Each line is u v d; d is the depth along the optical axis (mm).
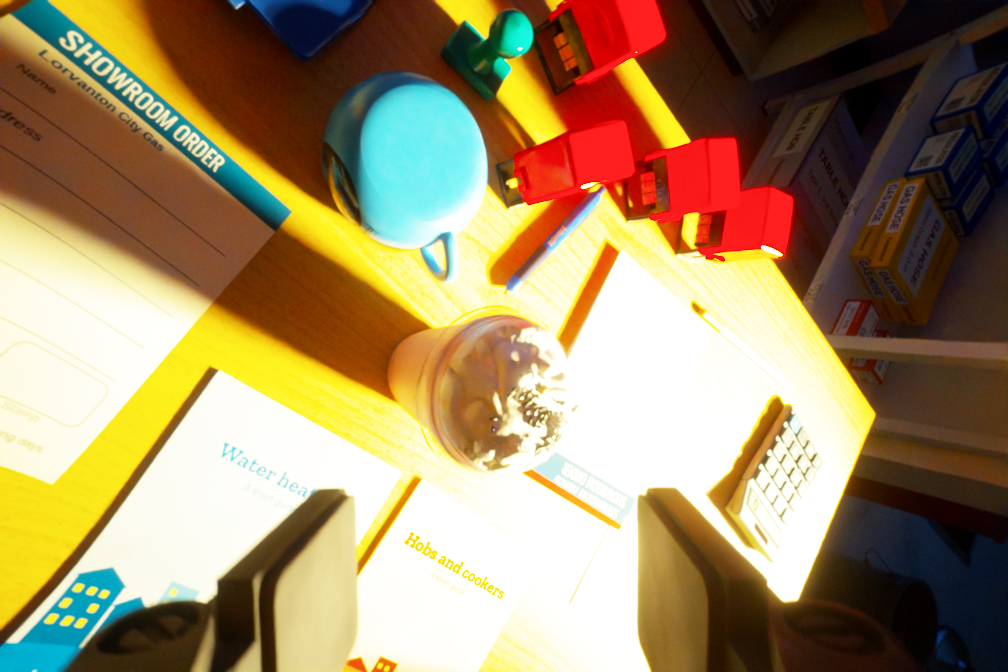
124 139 309
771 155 1600
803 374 679
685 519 86
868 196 1252
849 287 1237
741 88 1712
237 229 342
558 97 460
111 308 312
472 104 420
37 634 308
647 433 533
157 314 324
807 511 709
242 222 344
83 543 314
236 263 344
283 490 367
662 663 88
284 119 352
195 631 61
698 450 587
